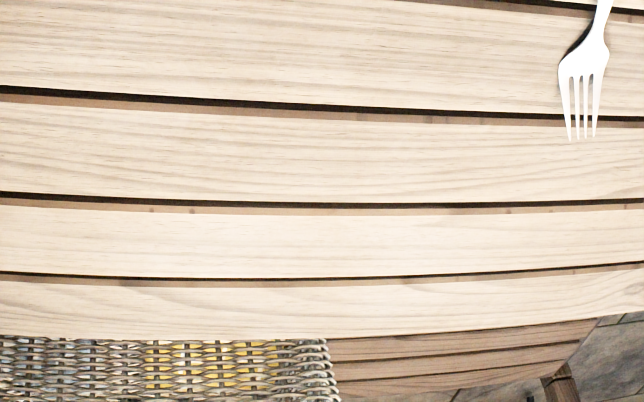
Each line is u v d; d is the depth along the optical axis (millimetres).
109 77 347
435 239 472
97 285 443
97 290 446
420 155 419
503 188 453
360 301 502
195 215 415
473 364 1226
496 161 435
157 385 788
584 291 557
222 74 358
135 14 329
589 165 456
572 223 491
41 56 333
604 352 2339
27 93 349
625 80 414
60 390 755
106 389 772
